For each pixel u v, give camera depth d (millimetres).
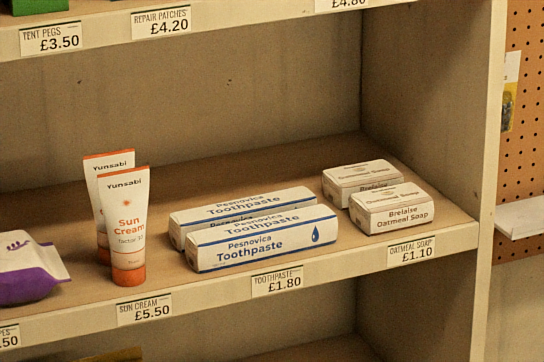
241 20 1517
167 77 1882
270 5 1525
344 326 2148
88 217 1772
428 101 1826
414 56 1843
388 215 1715
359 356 2086
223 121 1939
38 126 1830
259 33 1915
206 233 1649
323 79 1981
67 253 1682
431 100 1818
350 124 2025
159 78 1878
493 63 1672
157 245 1701
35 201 1815
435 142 1826
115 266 1600
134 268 1597
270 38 1925
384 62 1927
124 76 1856
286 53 1943
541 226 2078
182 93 1899
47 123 1834
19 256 1564
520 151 2139
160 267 1650
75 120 1849
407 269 1957
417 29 1824
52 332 1554
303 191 1753
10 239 1601
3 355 1925
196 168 1908
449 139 1789
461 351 1842
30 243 1596
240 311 2060
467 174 1759
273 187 1851
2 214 1779
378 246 1696
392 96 1920
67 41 1443
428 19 1792
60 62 1812
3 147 1820
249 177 1881
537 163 2162
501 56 1673
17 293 1547
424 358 1947
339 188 1777
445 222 1751
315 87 1980
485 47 1672
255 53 1923
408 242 1711
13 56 1426
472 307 1797
